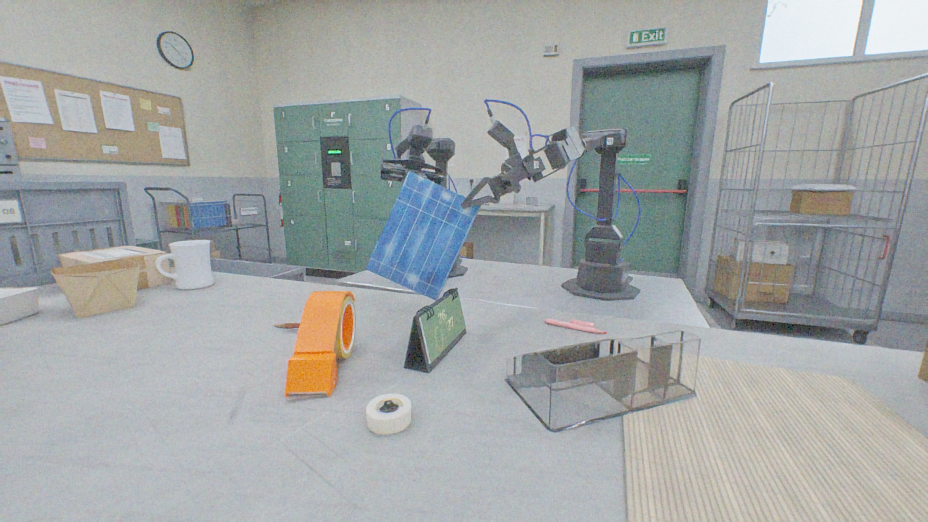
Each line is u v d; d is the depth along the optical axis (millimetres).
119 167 3230
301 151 3856
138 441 410
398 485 353
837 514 322
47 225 1015
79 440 411
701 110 3188
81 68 2951
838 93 2789
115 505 330
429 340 568
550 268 1346
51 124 2800
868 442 411
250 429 431
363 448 402
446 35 3653
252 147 4469
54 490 345
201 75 3841
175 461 381
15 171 2377
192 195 3836
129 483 354
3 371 557
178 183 3699
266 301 886
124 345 647
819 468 373
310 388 495
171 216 3469
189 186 3801
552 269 1331
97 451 395
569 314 811
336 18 3999
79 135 2956
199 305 855
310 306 561
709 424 440
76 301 766
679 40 3049
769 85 2335
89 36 2984
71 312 805
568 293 1046
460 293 1040
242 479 359
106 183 1117
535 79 3461
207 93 3912
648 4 3073
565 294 1036
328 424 441
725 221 3173
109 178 3169
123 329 716
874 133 2764
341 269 3967
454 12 3589
